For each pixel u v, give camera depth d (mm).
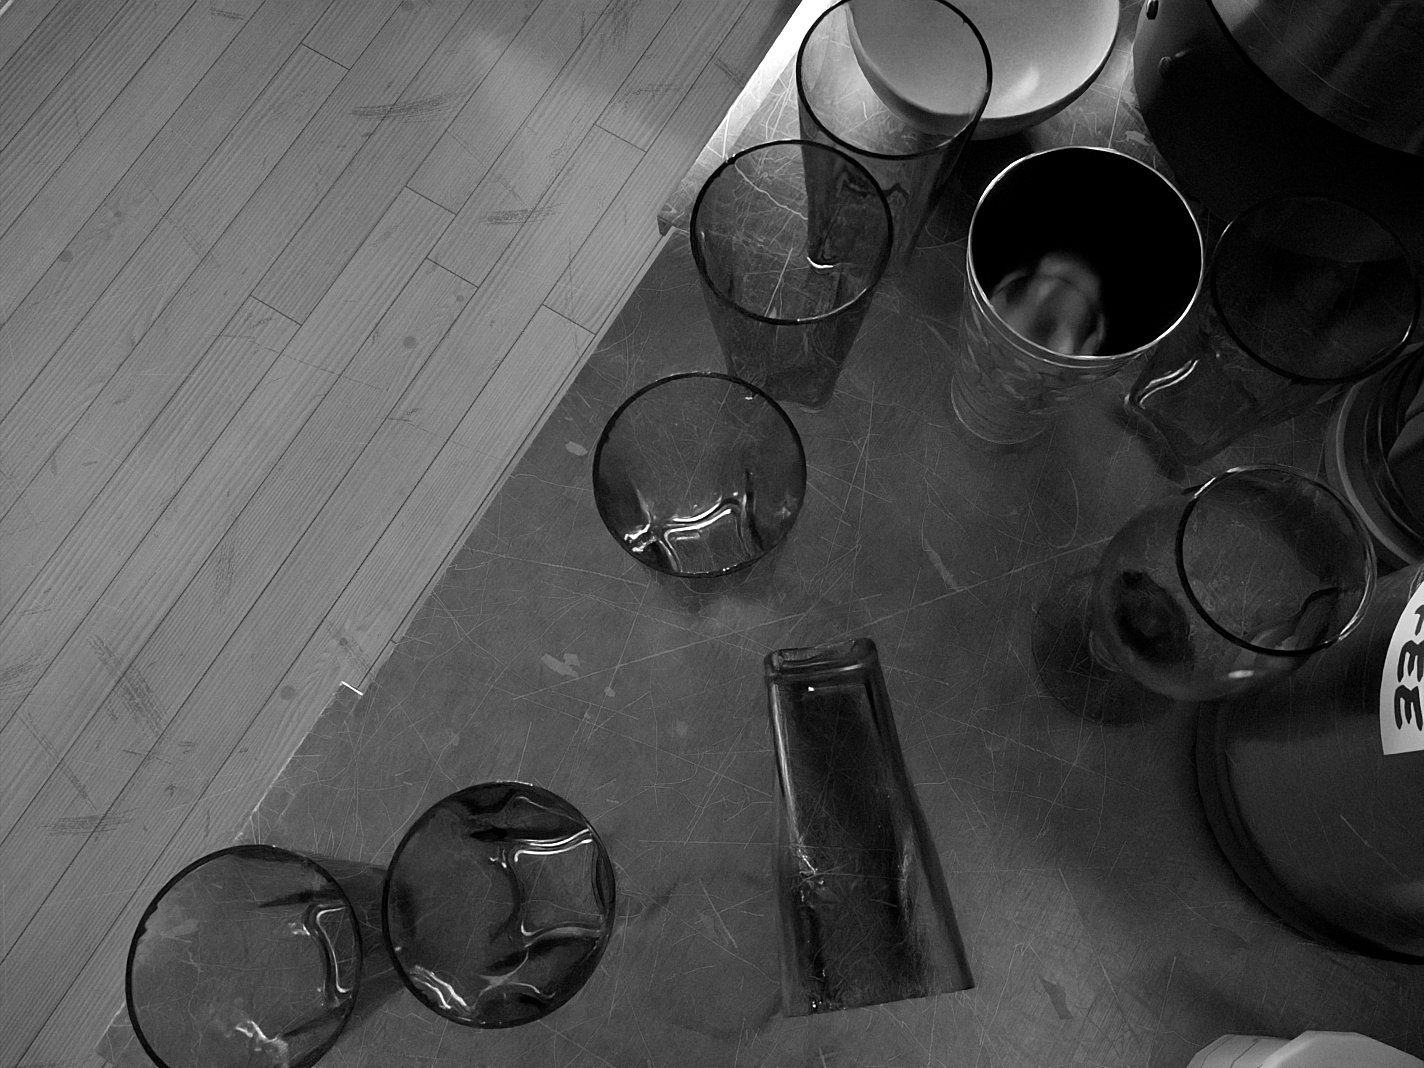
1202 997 533
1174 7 552
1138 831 552
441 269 1613
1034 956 539
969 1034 531
